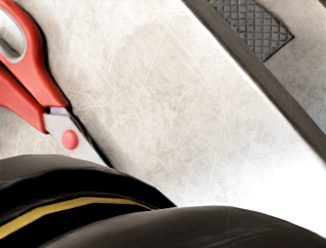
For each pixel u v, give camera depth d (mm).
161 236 74
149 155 347
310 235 73
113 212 95
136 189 102
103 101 358
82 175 95
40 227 88
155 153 345
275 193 315
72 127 360
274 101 313
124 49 349
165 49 337
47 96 363
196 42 328
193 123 333
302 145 306
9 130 393
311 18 954
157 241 73
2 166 95
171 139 340
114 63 353
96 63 358
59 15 368
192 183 336
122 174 100
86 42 360
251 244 70
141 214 83
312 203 306
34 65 366
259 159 317
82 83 364
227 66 321
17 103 373
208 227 76
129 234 75
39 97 366
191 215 80
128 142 352
